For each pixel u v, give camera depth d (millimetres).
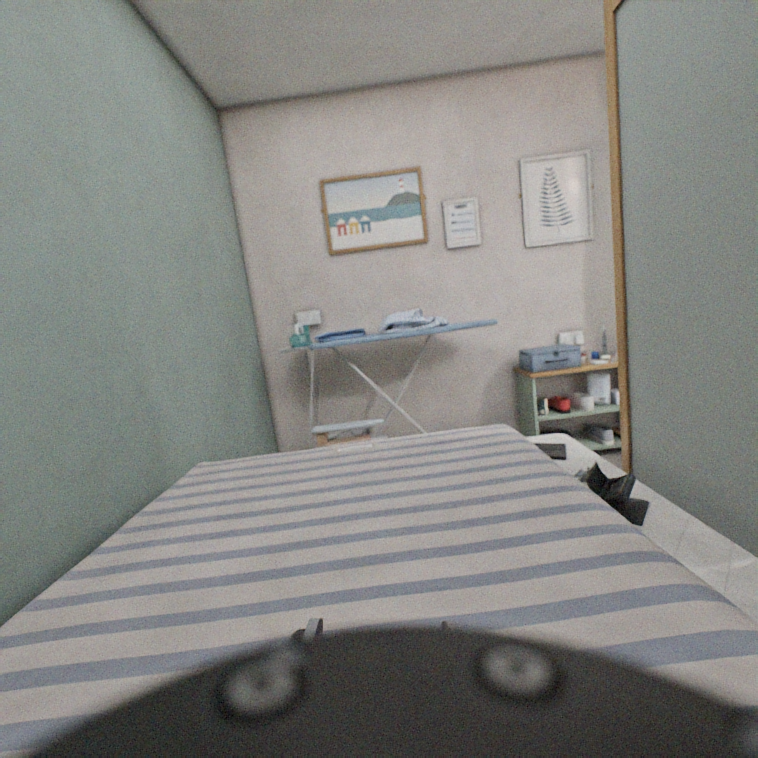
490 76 2325
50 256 1000
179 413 1505
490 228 2456
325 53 1995
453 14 1847
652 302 913
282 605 559
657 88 815
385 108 2350
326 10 1721
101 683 468
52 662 509
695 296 787
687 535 735
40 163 1006
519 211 2441
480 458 991
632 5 855
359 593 562
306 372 2592
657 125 828
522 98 2344
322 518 793
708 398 788
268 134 2370
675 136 785
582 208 2433
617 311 1037
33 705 450
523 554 600
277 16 1718
